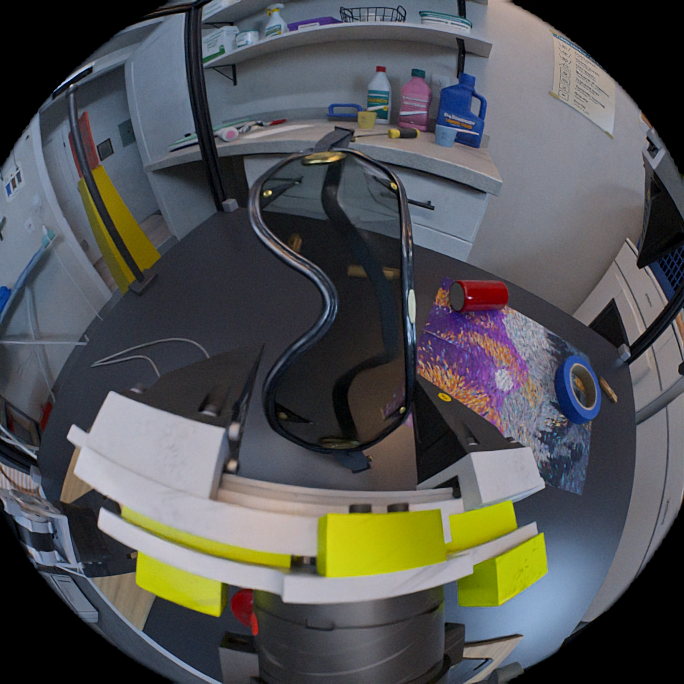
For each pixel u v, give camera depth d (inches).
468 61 12.92
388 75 20.55
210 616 4.37
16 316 19.52
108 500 6.23
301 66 22.08
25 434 19.65
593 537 4.59
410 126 24.09
